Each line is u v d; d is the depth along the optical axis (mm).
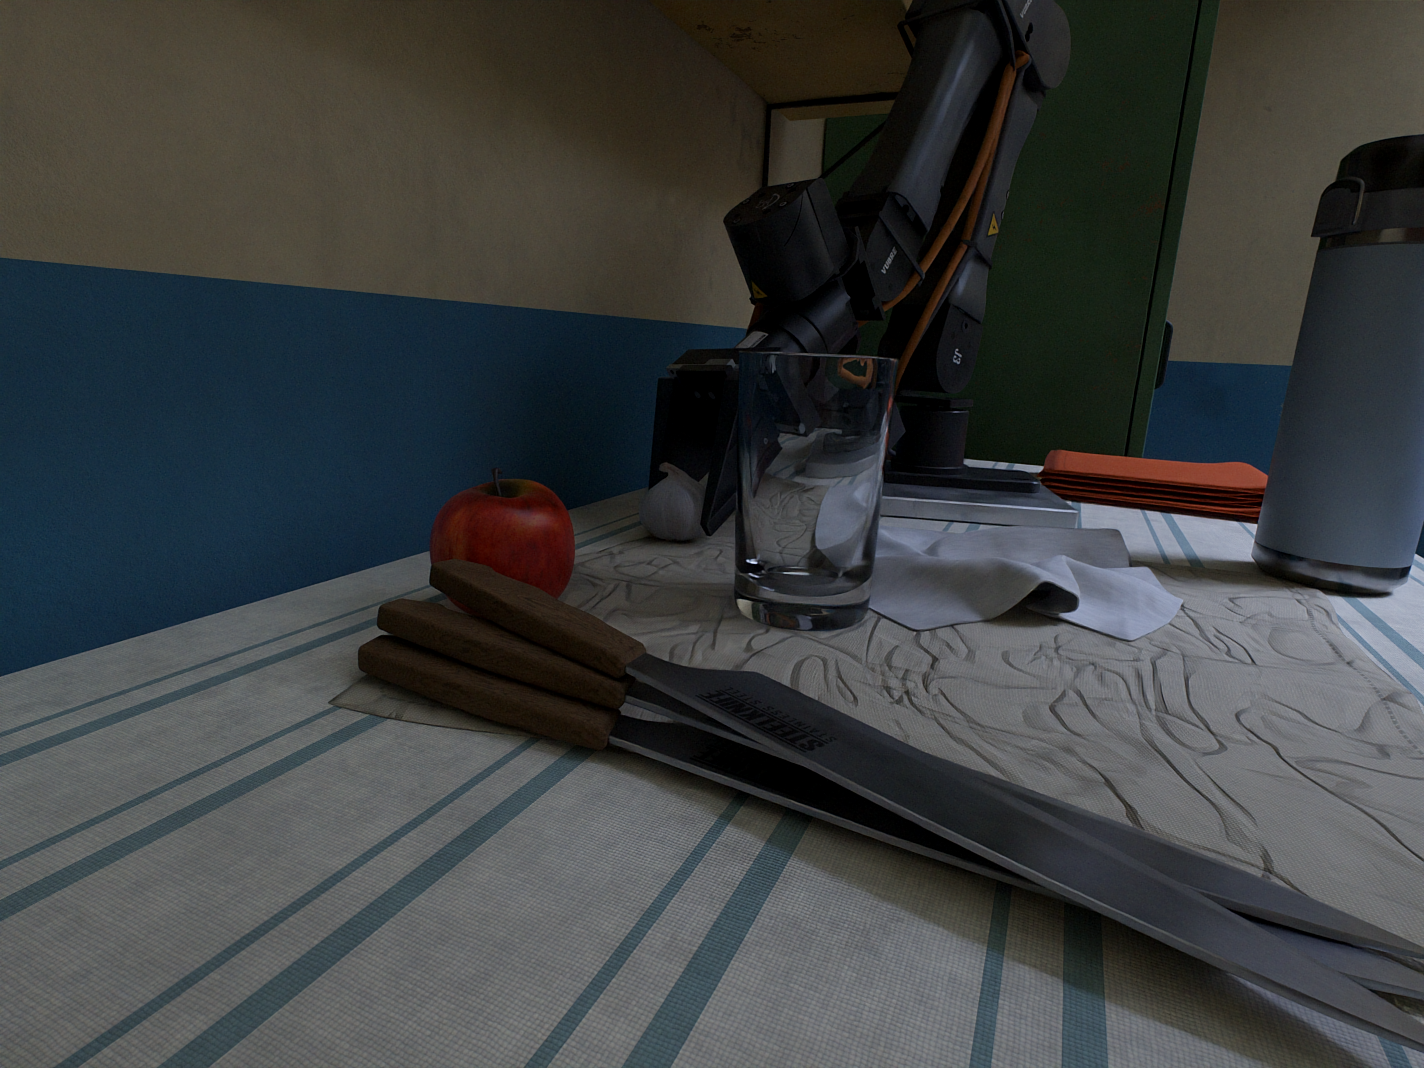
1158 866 194
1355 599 467
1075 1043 154
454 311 527
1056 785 247
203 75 362
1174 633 392
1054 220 1059
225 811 216
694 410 564
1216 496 725
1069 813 218
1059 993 166
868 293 591
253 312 399
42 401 322
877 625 385
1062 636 381
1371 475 455
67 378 329
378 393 478
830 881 199
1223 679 334
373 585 415
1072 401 1092
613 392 724
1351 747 280
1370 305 443
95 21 321
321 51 414
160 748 247
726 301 927
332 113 425
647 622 376
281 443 423
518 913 183
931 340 664
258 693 287
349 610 376
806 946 177
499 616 291
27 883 186
